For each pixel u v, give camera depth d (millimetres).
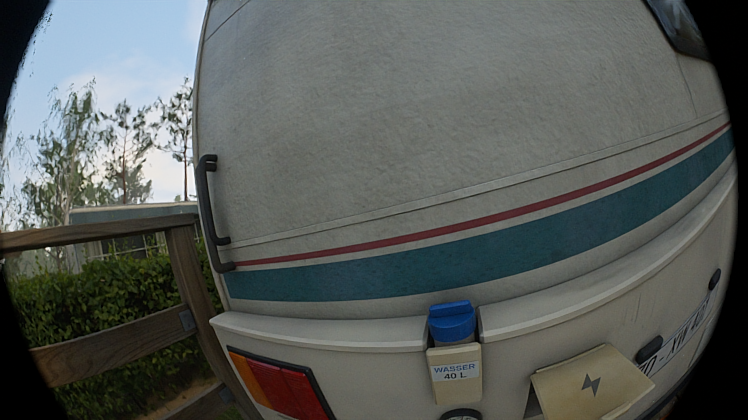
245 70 432
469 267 290
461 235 294
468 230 290
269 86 403
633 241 183
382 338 273
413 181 315
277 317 410
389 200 328
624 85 172
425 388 246
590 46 191
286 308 409
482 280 283
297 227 387
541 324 188
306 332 330
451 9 275
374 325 316
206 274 1811
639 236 177
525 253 261
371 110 331
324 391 308
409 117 312
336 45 348
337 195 356
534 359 193
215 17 508
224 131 457
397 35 310
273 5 405
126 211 1697
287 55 386
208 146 484
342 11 341
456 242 296
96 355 138
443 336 232
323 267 371
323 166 363
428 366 228
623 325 137
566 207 237
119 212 1595
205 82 499
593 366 124
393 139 322
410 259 319
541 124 245
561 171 238
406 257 321
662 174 147
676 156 120
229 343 400
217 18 502
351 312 358
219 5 507
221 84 467
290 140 385
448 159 296
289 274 399
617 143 194
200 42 514
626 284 141
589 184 221
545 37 224
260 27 418
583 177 224
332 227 359
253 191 423
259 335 344
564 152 235
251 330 357
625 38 145
